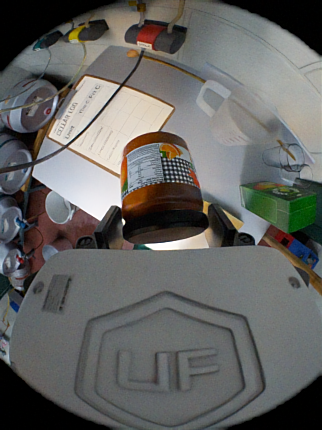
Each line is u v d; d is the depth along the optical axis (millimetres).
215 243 104
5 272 812
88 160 355
